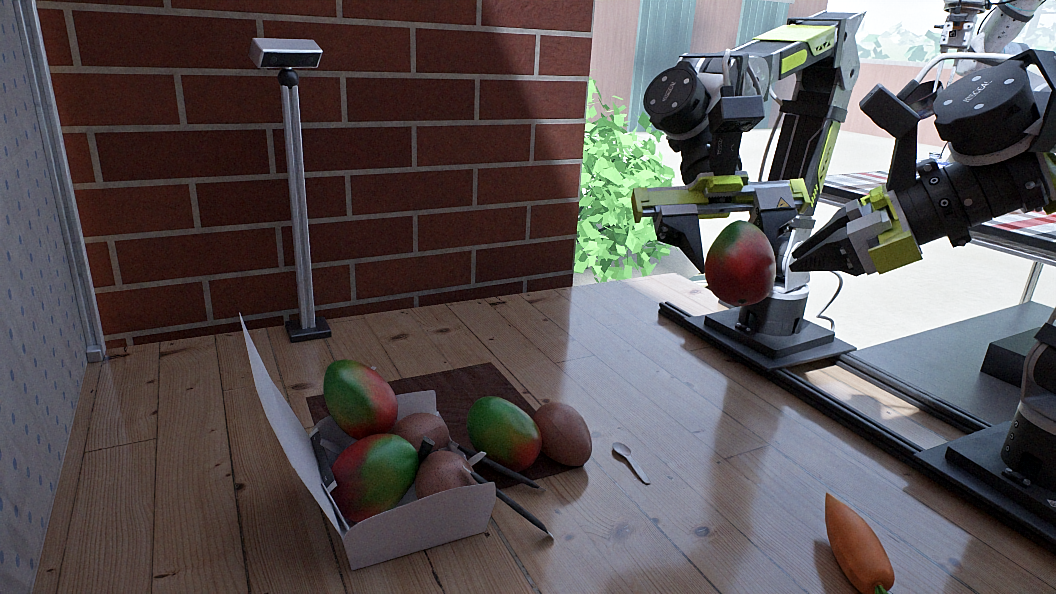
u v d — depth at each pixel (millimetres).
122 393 829
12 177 650
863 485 729
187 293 999
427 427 689
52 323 732
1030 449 677
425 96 1072
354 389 639
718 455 769
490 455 687
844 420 840
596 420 826
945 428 850
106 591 544
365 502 604
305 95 983
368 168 1068
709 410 862
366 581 568
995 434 763
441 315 1106
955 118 496
